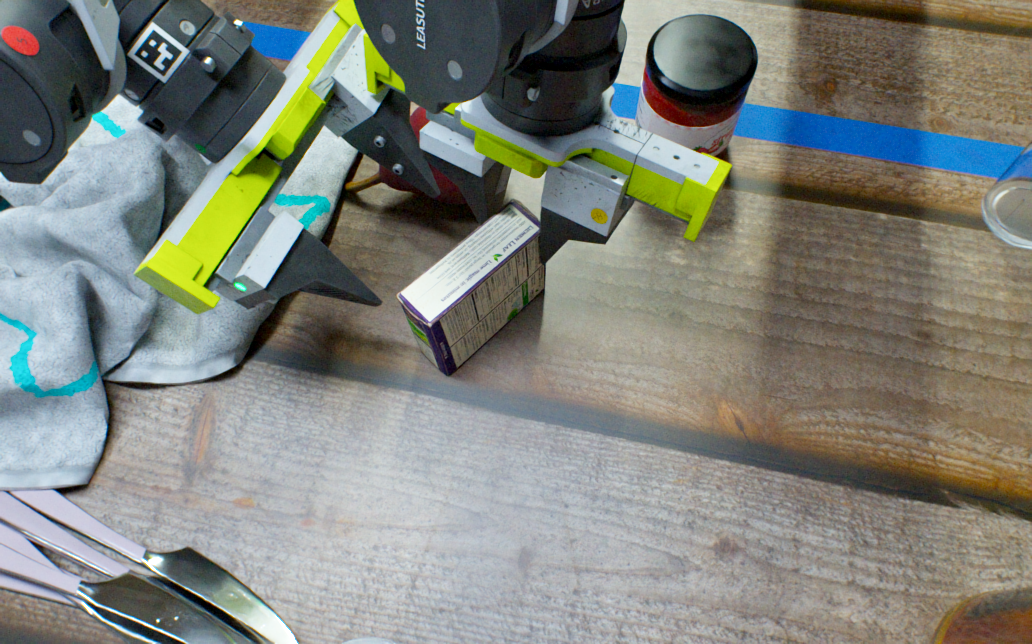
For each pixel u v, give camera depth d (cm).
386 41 25.1
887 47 53.6
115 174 43.3
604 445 41.6
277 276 34.0
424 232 48.1
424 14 23.3
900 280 45.5
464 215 48.5
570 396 42.9
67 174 45.6
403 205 49.0
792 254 46.5
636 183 33.7
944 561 38.4
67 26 27.3
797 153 49.8
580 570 38.7
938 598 37.7
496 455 41.5
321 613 38.3
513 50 23.7
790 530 39.3
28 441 41.6
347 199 49.3
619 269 46.4
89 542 40.2
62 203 44.3
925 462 40.7
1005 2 55.1
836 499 39.9
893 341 43.8
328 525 40.2
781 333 44.2
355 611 38.2
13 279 41.9
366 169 50.4
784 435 41.5
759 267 46.2
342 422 42.6
